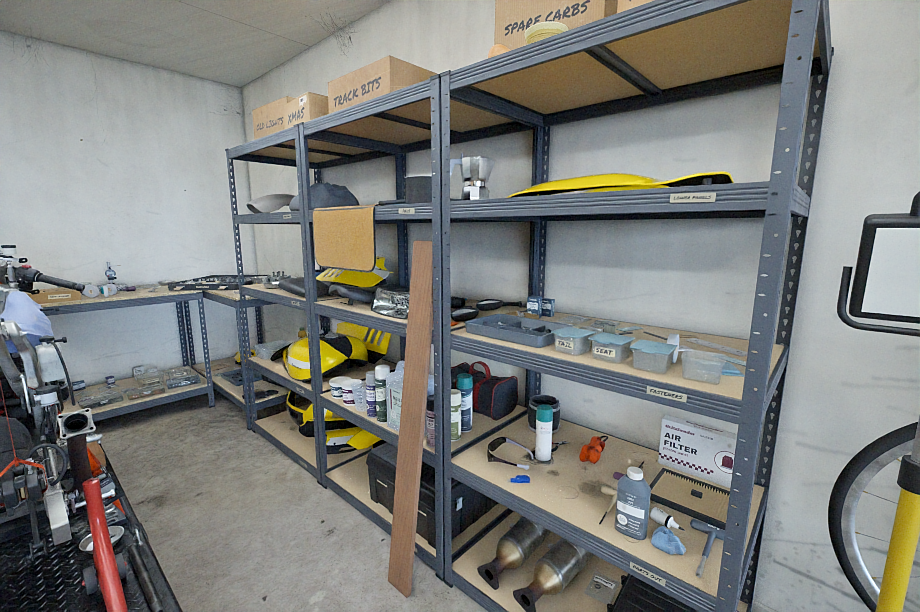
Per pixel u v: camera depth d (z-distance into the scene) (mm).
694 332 1421
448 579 1569
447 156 1296
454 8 1955
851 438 1202
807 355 1245
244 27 2537
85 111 2893
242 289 2577
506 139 1857
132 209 3147
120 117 3033
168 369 3445
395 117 1692
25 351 1303
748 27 958
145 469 2335
